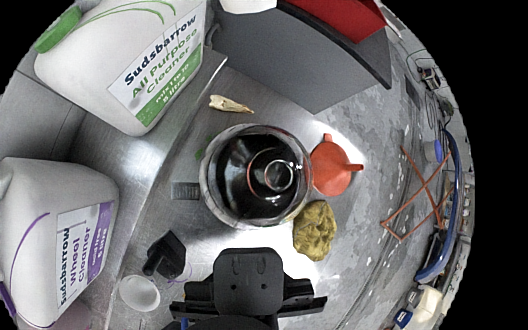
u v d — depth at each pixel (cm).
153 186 33.3
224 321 10.0
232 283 13.0
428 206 165.2
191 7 13.0
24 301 8.5
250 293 12.9
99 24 7.8
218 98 36.8
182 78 26.6
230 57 80.3
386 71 42.7
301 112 39.8
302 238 39.6
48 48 5.9
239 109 37.5
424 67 136.1
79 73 9.6
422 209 162.3
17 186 9.6
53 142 24.1
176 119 32.1
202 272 39.9
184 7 12.1
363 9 21.8
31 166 13.1
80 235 19.1
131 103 19.1
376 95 140.5
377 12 22.6
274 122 39.2
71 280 17.9
